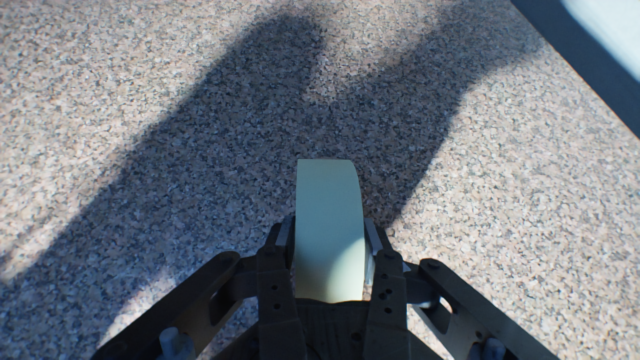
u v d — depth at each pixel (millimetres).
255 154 277
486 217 270
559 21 658
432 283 107
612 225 276
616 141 312
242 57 318
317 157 280
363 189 271
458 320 95
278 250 122
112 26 321
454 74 331
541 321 240
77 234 239
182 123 283
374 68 326
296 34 336
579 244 267
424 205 270
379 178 277
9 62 295
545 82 336
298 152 281
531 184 286
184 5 340
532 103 323
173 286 230
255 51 322
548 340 235
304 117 296
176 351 79
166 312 86
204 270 106
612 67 600
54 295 222
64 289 223
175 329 80
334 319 86
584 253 264
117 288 226
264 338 69
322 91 309
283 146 282
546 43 360
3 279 223
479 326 86
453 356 99
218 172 267
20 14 318
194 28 328
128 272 231
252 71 312
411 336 81
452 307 97
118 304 222
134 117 282
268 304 84
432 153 291
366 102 308
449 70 332
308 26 342
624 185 293
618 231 274
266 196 262
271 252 118
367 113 303
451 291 99
